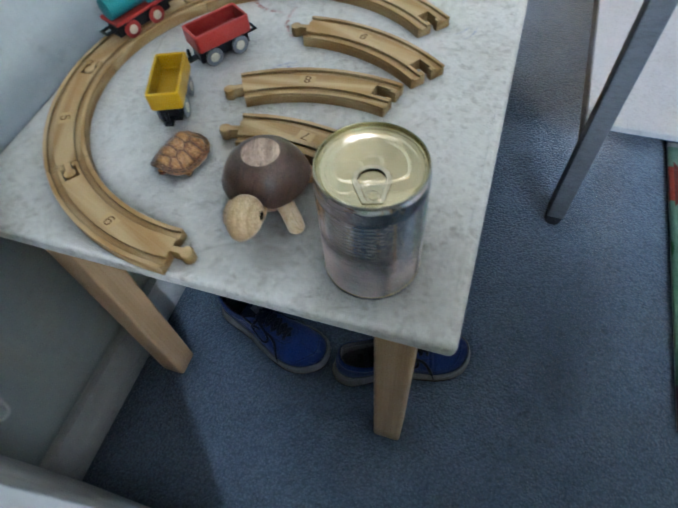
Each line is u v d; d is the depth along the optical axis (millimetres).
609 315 844
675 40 870
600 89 817
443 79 508
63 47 569
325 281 389
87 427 744
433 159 450
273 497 728
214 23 542
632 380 783
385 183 298
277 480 741
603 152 1040
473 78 505
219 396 816
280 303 384
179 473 756
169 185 456
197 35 539
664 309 843
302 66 536
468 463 735
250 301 396
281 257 404
